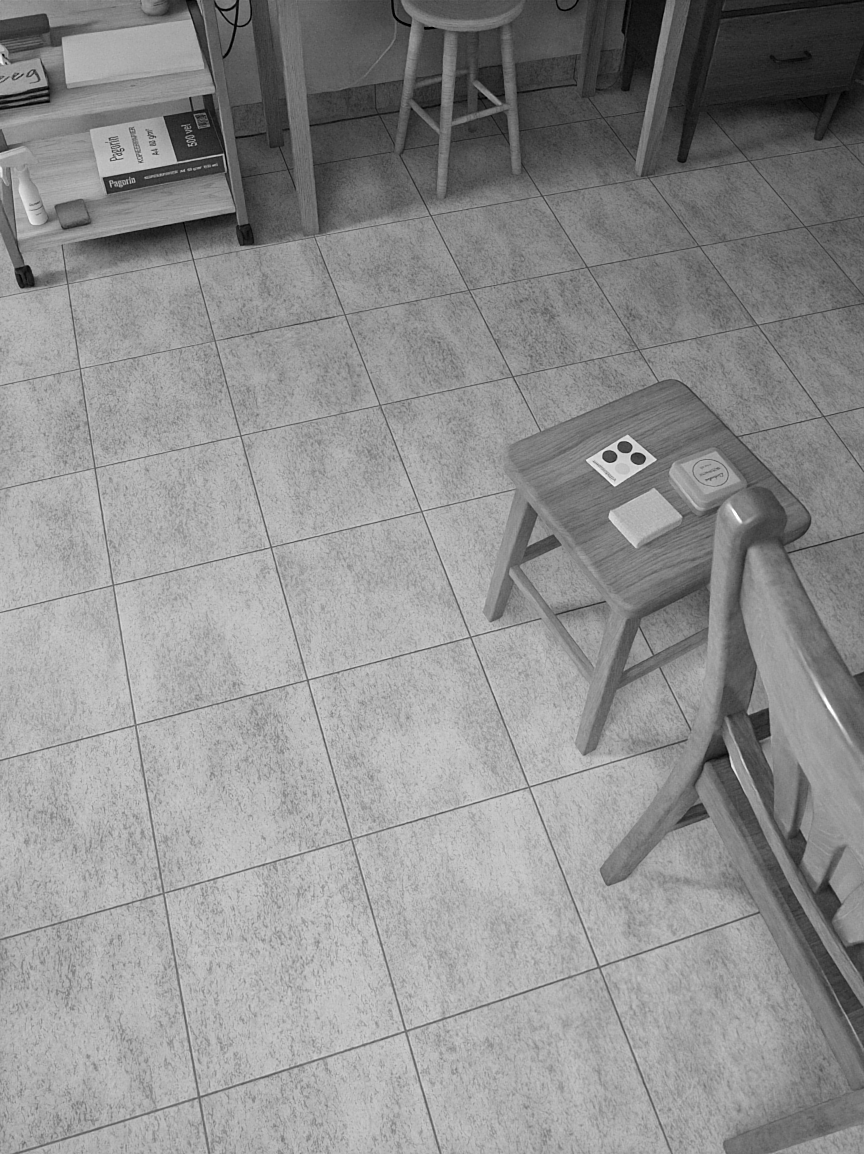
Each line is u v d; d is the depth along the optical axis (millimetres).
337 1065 1407
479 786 1651
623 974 1482
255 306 2319
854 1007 1033
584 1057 1416
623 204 2562
